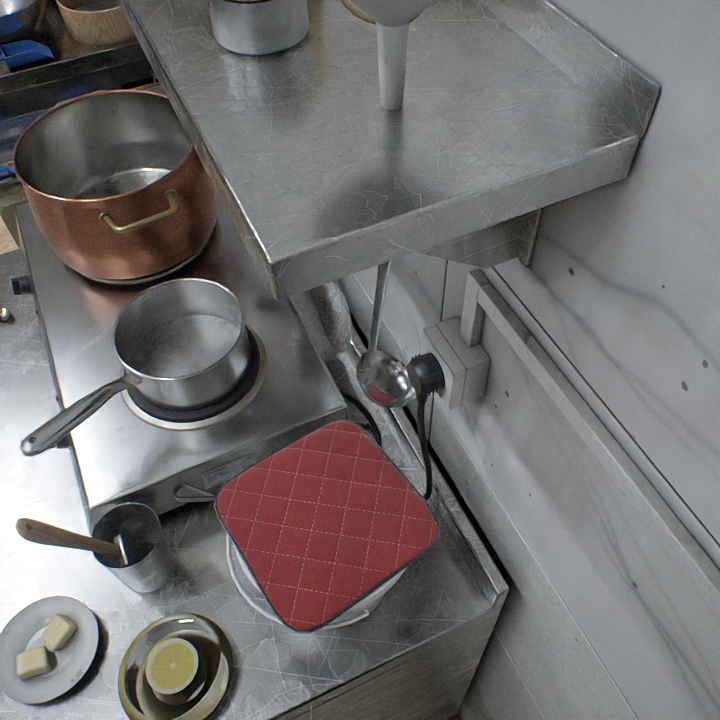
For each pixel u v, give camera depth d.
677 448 0.456
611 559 0.597
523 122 0.392
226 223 1.116
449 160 0.374
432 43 0.445
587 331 0.505
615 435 0.520
